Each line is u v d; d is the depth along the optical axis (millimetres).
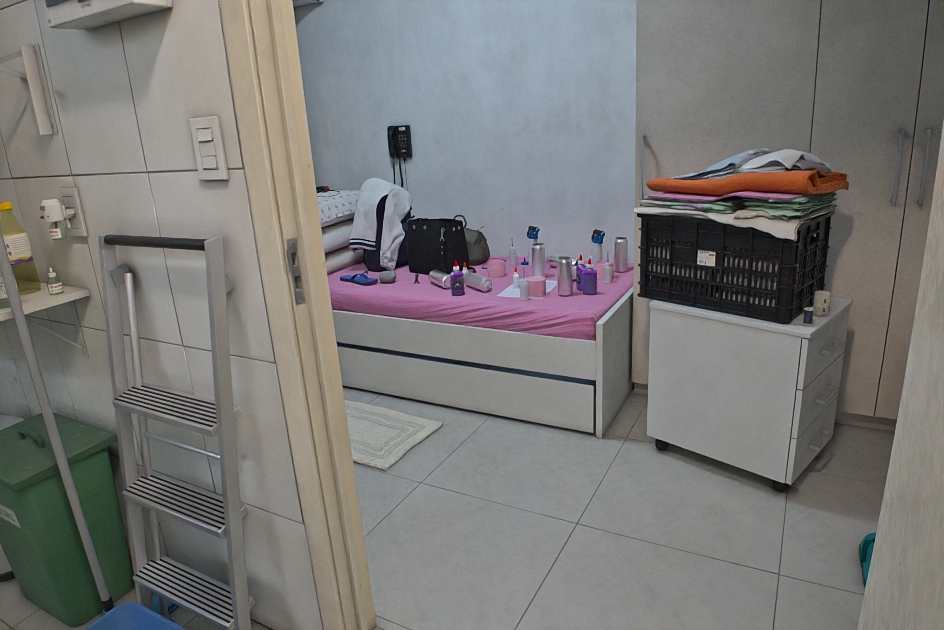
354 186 3943
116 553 1739
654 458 2324
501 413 2700
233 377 1380
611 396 2560
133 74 1248
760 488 2093
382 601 1712
